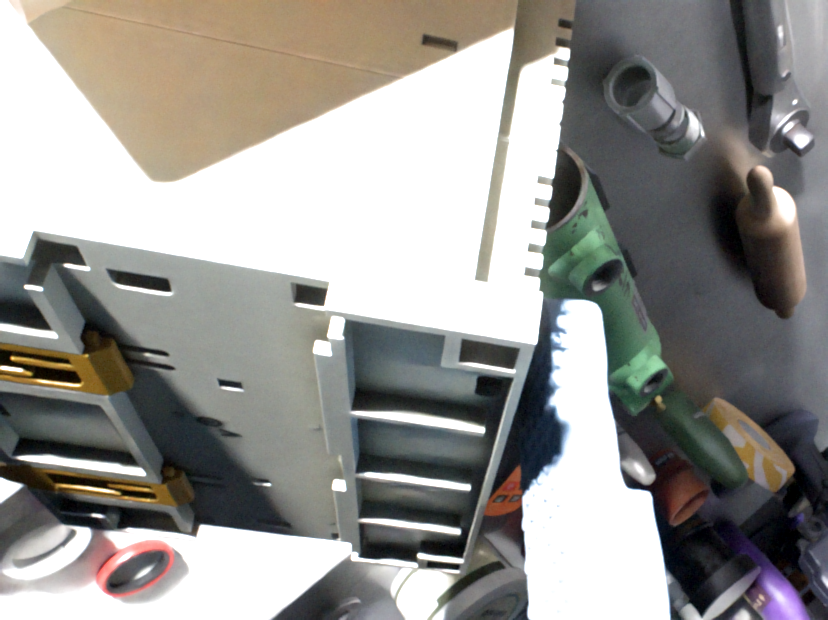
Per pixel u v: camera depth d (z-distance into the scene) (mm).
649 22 526
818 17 632
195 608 625
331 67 145
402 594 791
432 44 151
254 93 140
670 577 1157
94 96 134
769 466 942
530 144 159
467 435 178
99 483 209
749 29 564
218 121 137
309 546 654
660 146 582
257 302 139
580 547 168
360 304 132
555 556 172
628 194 629
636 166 613
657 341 644
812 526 2294
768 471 944
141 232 129
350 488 196
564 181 498
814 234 874
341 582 741
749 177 678
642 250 691
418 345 148
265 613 645
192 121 136
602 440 180
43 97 133
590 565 167
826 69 685
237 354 155
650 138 602
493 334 135
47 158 130
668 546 1220
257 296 138
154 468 196
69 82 134
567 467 175
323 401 158
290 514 229
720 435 897
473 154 144
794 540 2142
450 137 145
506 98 161
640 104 523
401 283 134
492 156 145
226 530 587
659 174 637
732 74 612
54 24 137
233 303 140
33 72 134
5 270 136
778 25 562
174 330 149
